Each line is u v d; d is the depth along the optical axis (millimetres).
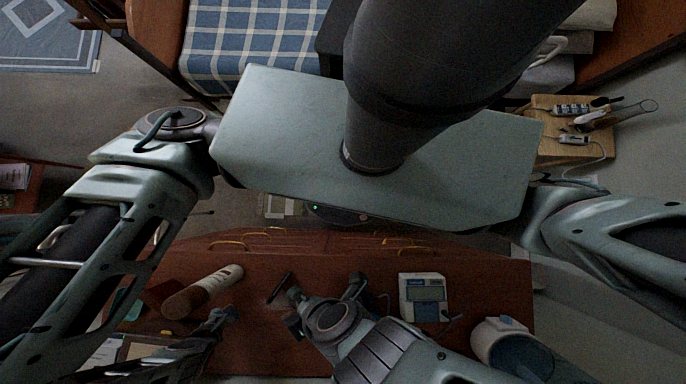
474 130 206
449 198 199
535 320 950
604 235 141
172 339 517
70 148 1534
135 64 1608
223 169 236
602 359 707
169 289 567
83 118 1560
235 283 612
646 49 795
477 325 589
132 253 192
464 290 612
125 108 1569
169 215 216
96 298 167
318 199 227
